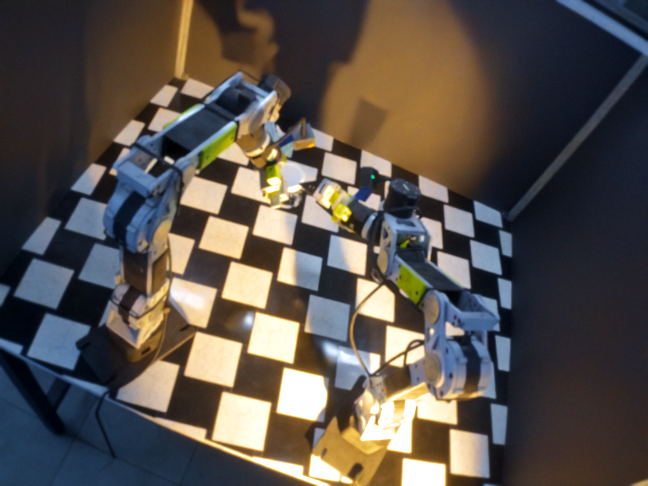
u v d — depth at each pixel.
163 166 1.202
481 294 1.282
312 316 1.082
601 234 0.998
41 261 0.947
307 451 0.899
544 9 1.025
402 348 1.105
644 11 1.490
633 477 0.637
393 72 1.262
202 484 1.540
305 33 1.240
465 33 1.128
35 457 1.402
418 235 0.868
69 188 1.067
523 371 1.093
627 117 1.045
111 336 0.878
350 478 0.881
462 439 1.011
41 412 1.244
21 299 0.886
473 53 1.161
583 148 1.214
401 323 1.145
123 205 0.608
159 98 1.347
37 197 0.938
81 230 1.022
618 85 1.095
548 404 0.943
